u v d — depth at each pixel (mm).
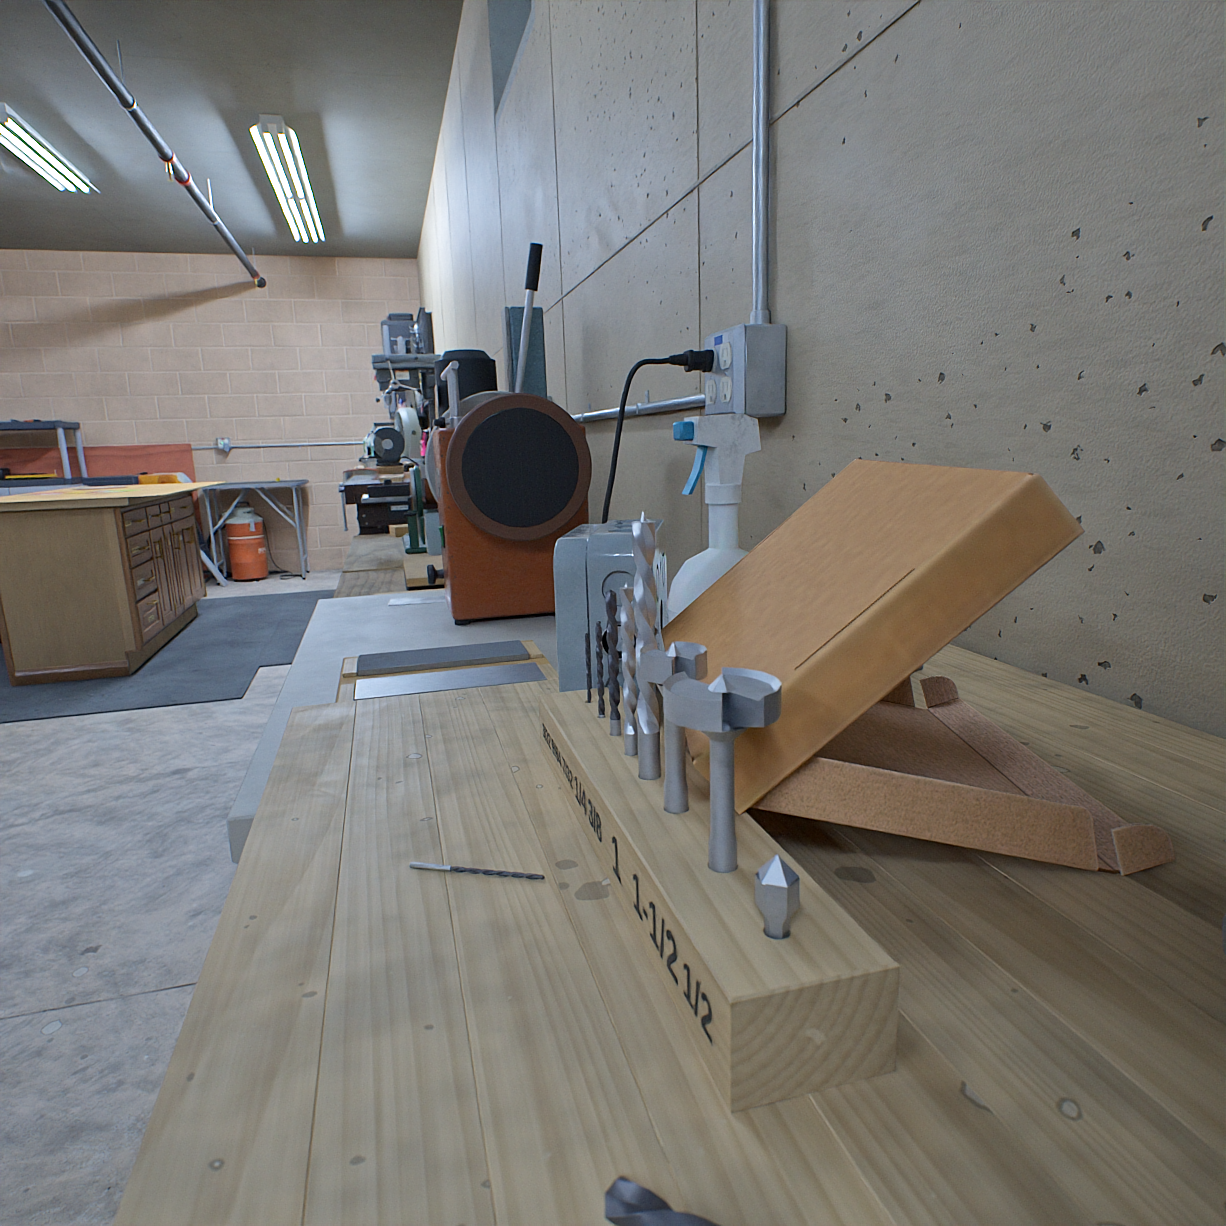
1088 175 546
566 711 452
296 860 371
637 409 1471
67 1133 1432
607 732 418
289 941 310
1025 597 633
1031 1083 232
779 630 363
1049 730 499
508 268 2797
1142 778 427
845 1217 194
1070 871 341
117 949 1960
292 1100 234
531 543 1267
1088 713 526
